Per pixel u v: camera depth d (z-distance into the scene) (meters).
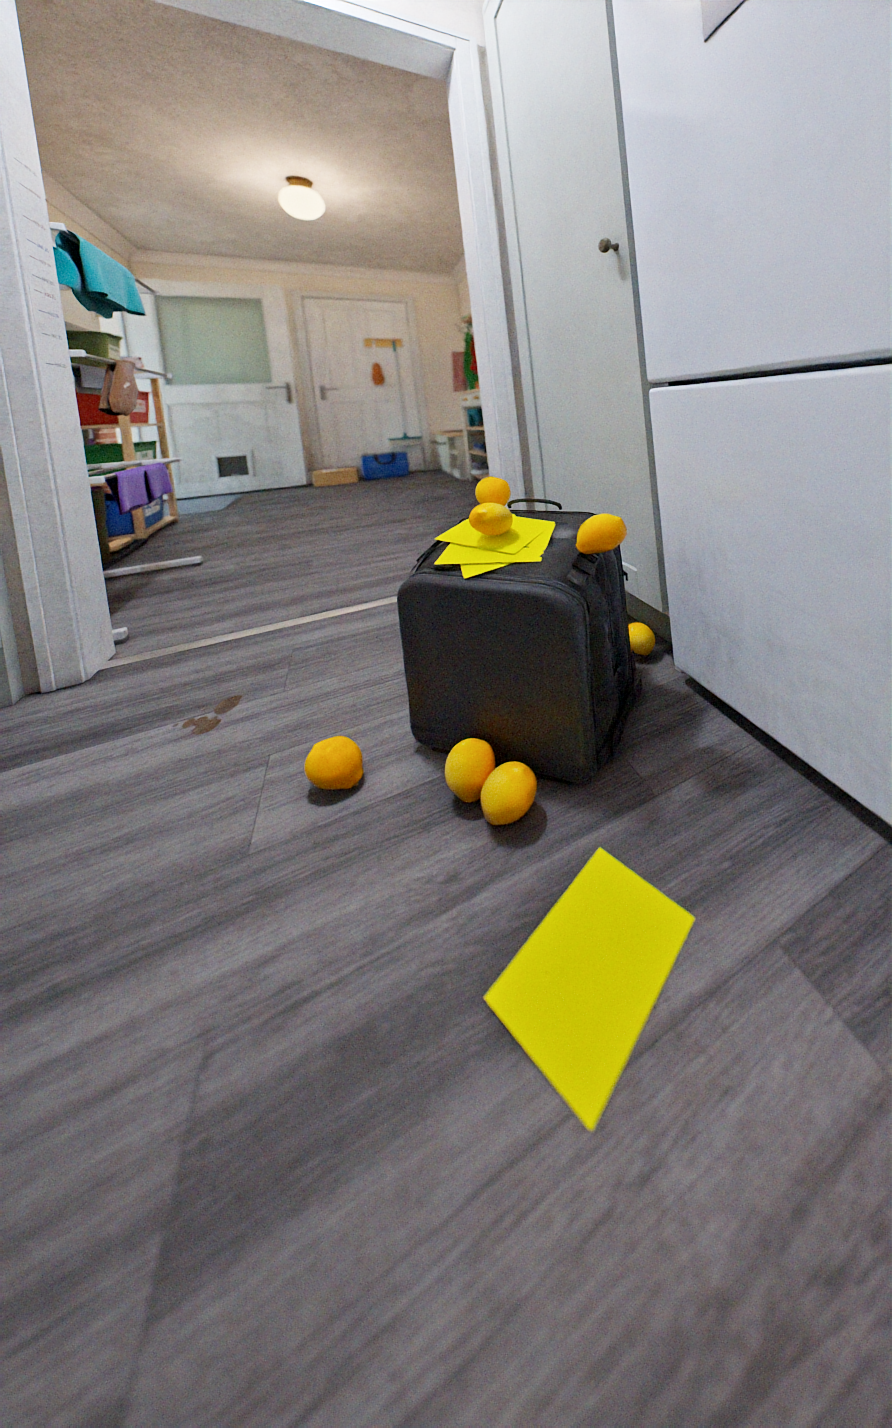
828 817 0.537
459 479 3.435
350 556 1.662
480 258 1.292
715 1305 0.252
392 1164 0.305
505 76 1.214
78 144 1.976
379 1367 0.240
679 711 0.735
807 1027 0.360
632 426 0.851
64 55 1.509
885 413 0.444
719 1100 0.325
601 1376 0.235
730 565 0.654
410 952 0.425
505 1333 0.247
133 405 1.263
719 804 0.562
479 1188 0.294
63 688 0.901
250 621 1.160
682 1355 0.239
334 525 2.164
